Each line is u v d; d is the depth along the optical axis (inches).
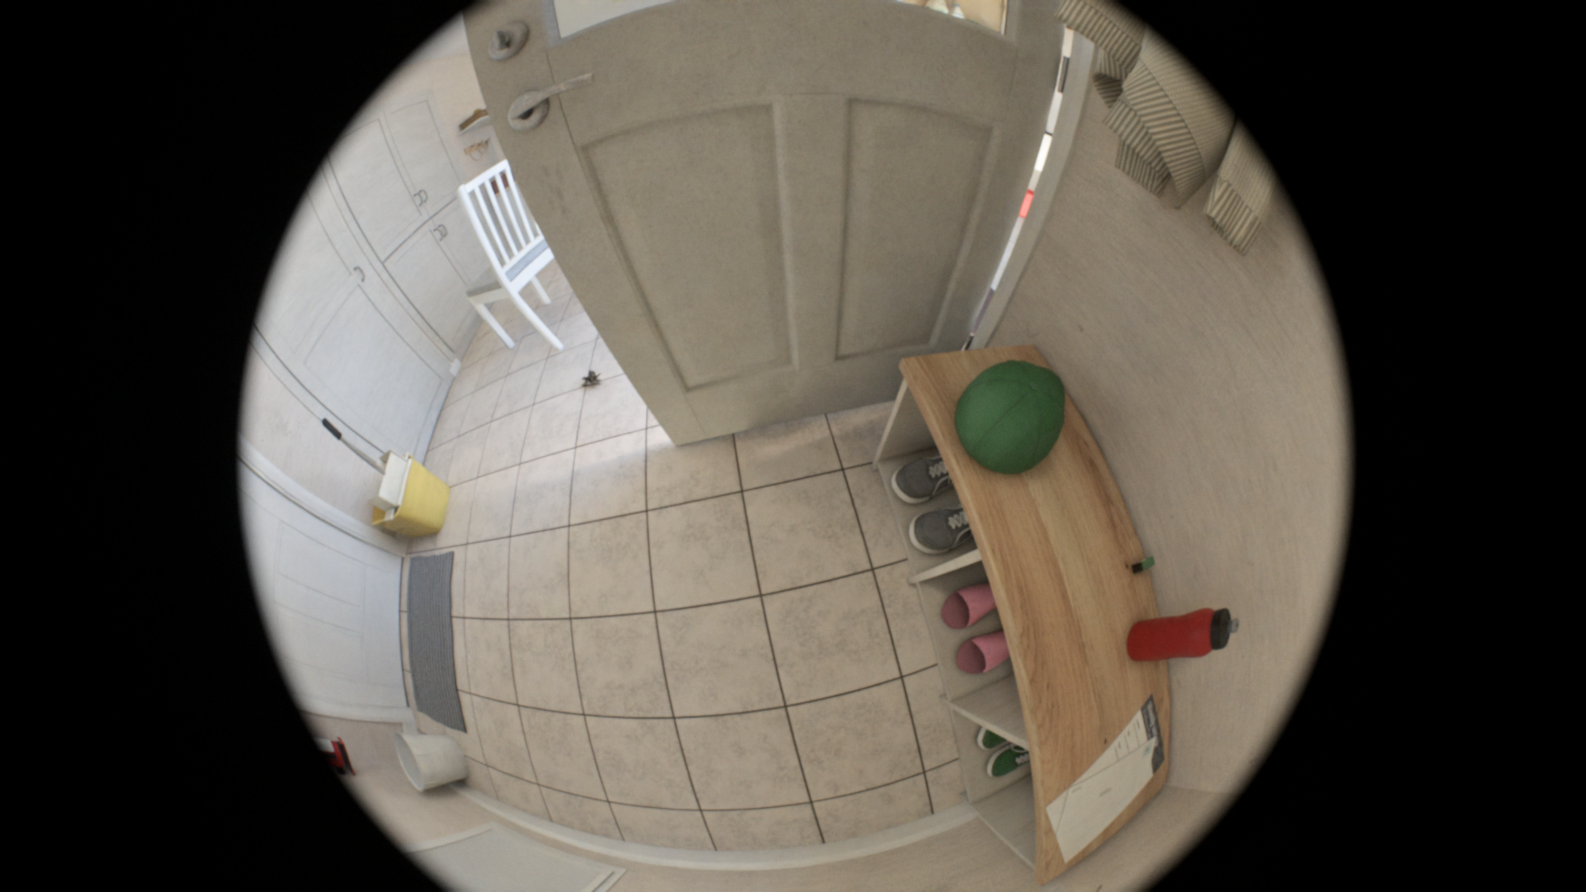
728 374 31.07
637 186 13.71
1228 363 6.38
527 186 10.55
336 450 17.33
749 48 7.64
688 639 29.49
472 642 27.03
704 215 16.78
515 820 12.79
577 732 23.56
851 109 11.95
